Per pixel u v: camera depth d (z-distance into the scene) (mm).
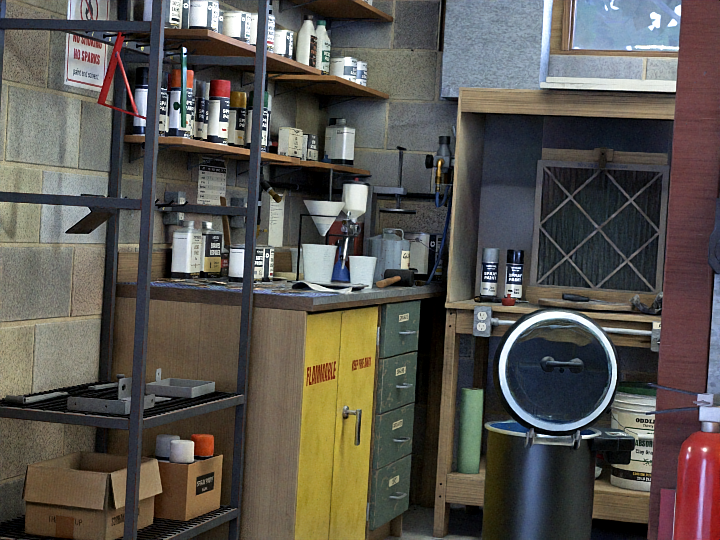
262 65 4427
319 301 4497
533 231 6029
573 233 5991
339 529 4967
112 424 3786
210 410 4209
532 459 4487
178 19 4630
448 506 5785
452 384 5718
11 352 4076
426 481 6340
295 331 4462
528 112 5622
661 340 2919
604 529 6088
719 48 2883
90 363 4523
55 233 4267
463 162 5782
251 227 4442
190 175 5154
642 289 5921
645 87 5425
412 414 5677
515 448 4508
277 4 5834
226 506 4458
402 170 6404
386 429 5343
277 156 5341
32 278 4159
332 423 4820
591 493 4573
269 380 4485
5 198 3859
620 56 6158
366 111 6443
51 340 4284
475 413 5756
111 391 4337
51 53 4180
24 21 3838
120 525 3946
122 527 3958
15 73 4003
